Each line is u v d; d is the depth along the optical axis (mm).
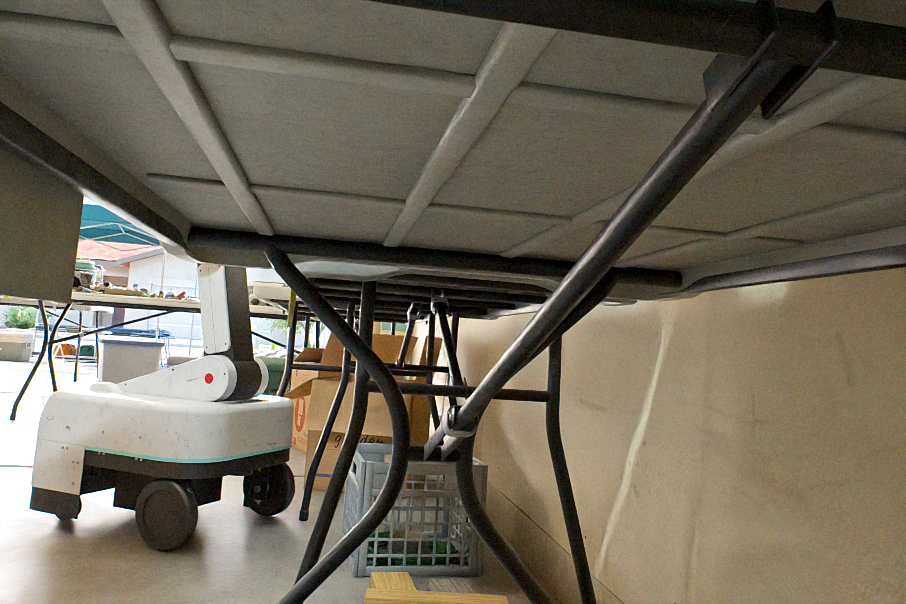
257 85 391
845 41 254
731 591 997
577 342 1693
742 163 477
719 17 245
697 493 1106
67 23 323
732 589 995
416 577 1766
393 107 412
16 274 520
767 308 966
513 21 241
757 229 679
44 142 463
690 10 243
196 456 1846
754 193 557
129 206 660
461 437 853
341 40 324
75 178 522
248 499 2274
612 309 1498
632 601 1298
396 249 968
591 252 413
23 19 320
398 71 348
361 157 530
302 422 3583
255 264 1043
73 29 324
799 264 782
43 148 462
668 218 678
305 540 2019
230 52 336
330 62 343
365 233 906
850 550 783
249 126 470
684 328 1188
